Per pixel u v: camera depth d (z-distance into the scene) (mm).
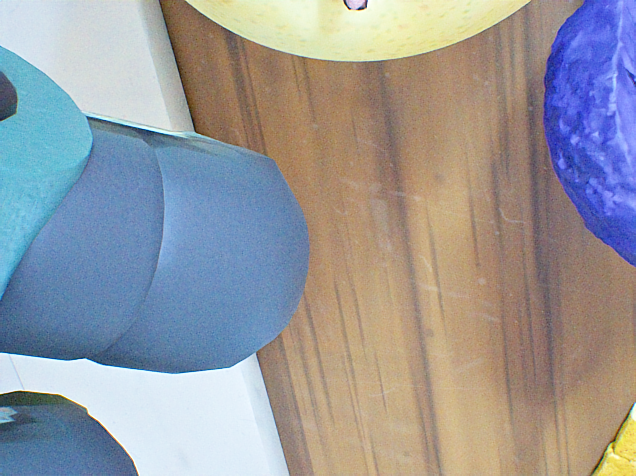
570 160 275
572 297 349
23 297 66
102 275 67
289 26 218
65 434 76
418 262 352
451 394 380
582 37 276
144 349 71
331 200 345
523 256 344
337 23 218
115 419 394
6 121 65
